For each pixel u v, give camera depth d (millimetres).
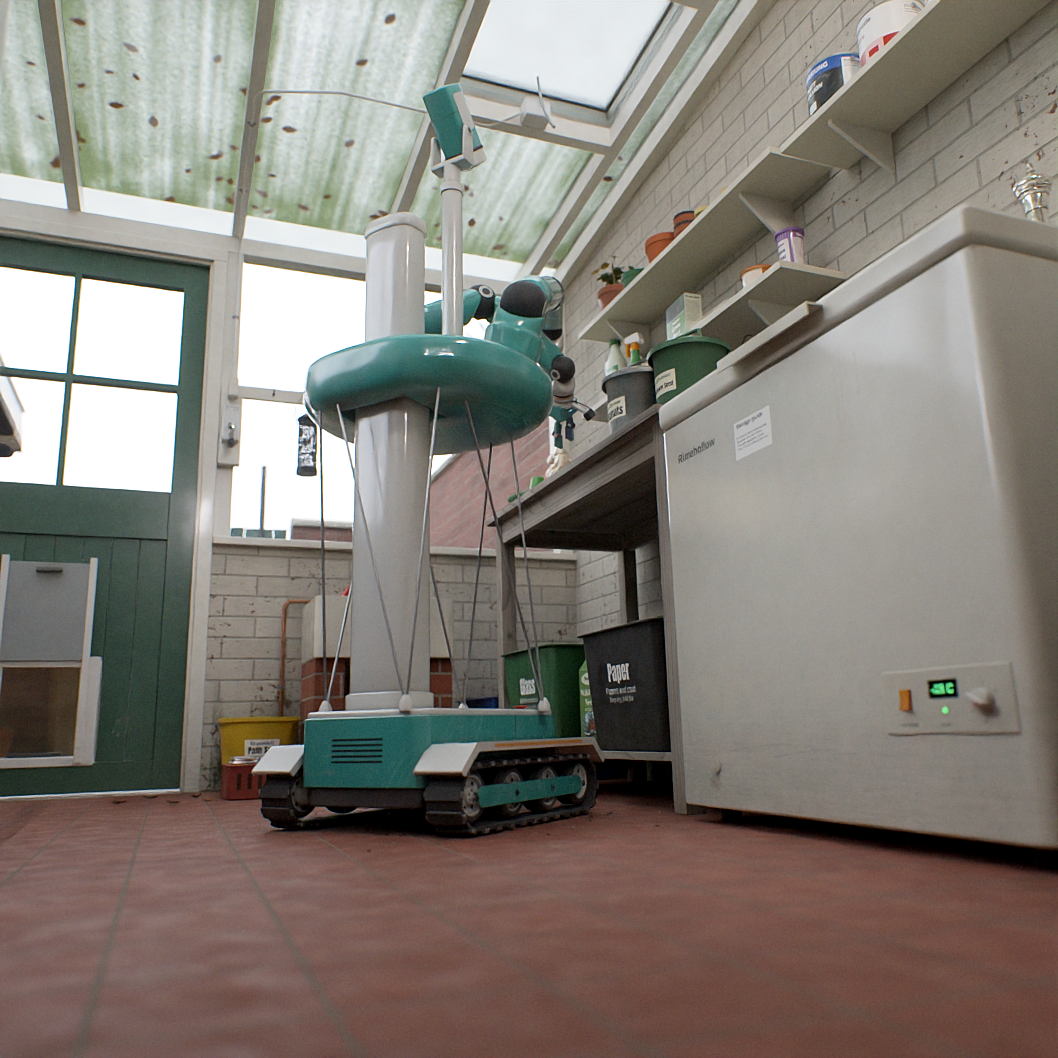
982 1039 522
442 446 2145
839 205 2372
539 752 1970
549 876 1140
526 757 1774
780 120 2637
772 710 1532
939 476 1223
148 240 3449
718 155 2943
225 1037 561
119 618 3187
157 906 1007
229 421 3354
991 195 1917
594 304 3787
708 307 2947
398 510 1803
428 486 1756
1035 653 1084
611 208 3579
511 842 1494
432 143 2292
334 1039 552
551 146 3356
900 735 1261
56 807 2570
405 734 1640
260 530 7201
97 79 2932
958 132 2011
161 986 681
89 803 2698
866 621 1336
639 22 2944
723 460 1716
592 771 1997
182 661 3223
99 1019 604
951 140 2029
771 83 2690
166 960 760
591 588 3654
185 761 3114
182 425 3398
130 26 2752
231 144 3242
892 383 1315
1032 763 1067
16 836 1801
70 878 1230
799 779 1457
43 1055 537
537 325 2044
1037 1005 581
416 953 761
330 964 732
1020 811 1078
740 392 1676
